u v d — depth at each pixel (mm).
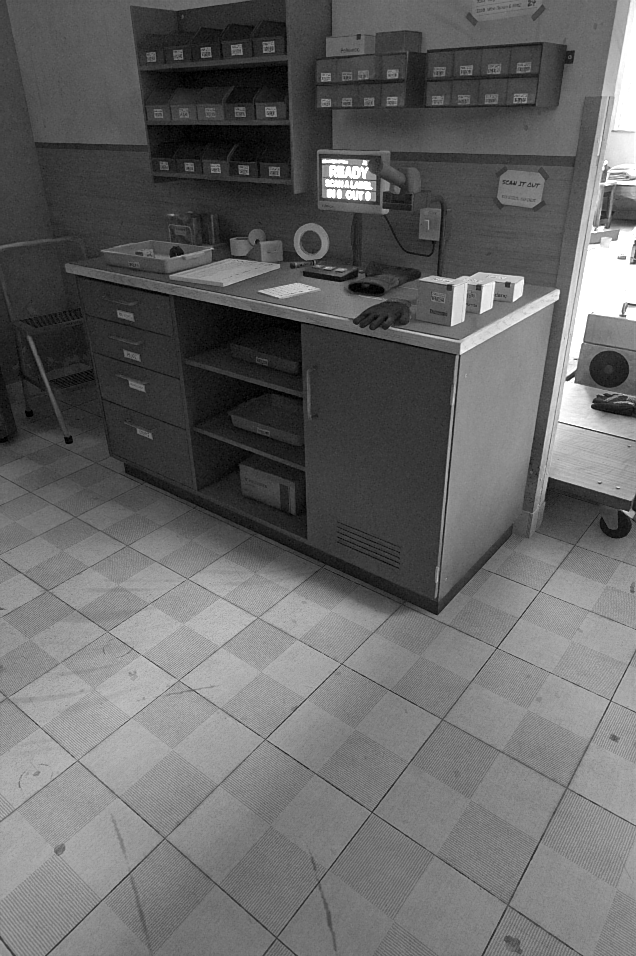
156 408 2324
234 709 1640
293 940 1182
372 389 1668
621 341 2937
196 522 2388
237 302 1833
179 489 2519
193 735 1573
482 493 1872
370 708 1637
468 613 1938
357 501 1860
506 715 1612
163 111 2272
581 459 2377
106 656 1806
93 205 3023
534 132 1759
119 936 1192
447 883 1265
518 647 1814
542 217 1831
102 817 1393
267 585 2066
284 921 1210
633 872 1278
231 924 1207
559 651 1798
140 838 1352
